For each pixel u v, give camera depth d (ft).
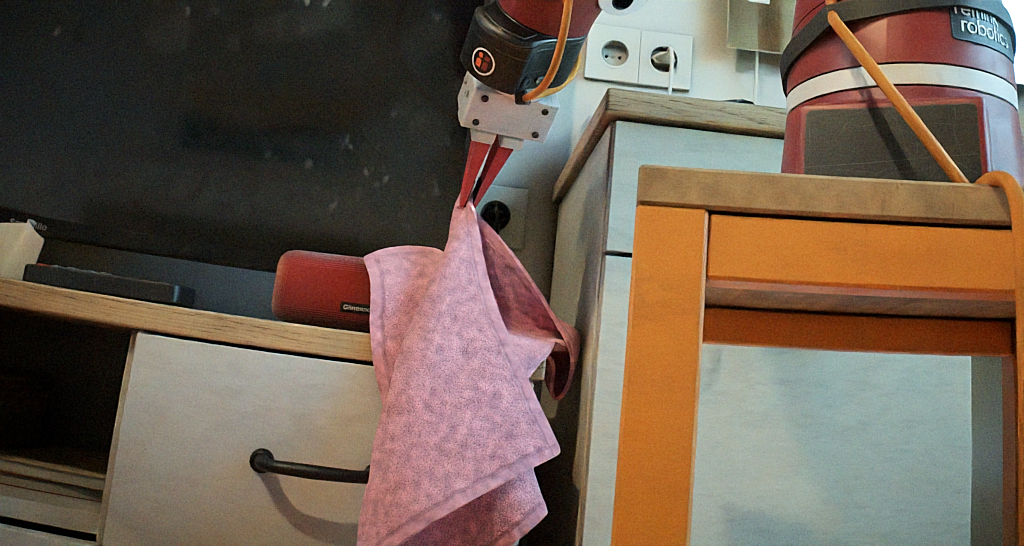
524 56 2.526
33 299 2.566
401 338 2.675
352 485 2.519
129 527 2.384
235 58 3.636
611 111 2.925
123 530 2.379
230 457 2.498
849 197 1.204
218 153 3.493
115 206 3.363
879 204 1.199
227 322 2.631
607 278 2.767
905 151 1.595
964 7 1.714
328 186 3.508
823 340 2.193
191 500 2.438
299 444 2.539
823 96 1.751
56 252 3.916
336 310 2.802
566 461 2.947
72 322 3.457
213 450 2.498
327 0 3.777
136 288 2.696
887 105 1.640
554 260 4.158
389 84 3.686
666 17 4.733
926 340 2.181
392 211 3.508
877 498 2.624
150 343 2.578
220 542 2.409
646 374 1.129
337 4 3.776
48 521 2.436
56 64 3.522
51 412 3.669
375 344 2.652
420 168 3.582
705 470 2.598
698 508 2.556
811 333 2.201
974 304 1.960
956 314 2.150
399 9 3.805
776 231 1.196
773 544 2.542
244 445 2.516
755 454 2.631
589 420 2.654
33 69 3.501
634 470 1.086
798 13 1.916
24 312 3.115
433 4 3.832
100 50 3.569
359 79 3.676
